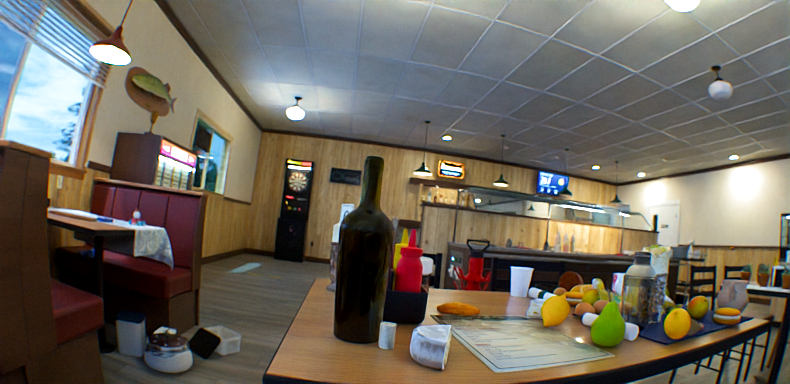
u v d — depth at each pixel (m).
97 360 1.005
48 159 0.719
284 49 3.859
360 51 3.861
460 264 3.348
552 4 2.487
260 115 6.728
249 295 3.625
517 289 1.086
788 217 2.568
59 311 0.786
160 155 2.503
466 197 8.460
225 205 5.882
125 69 2.296
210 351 1.785
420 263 0.681
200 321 2.387
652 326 0.633
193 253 2.195
